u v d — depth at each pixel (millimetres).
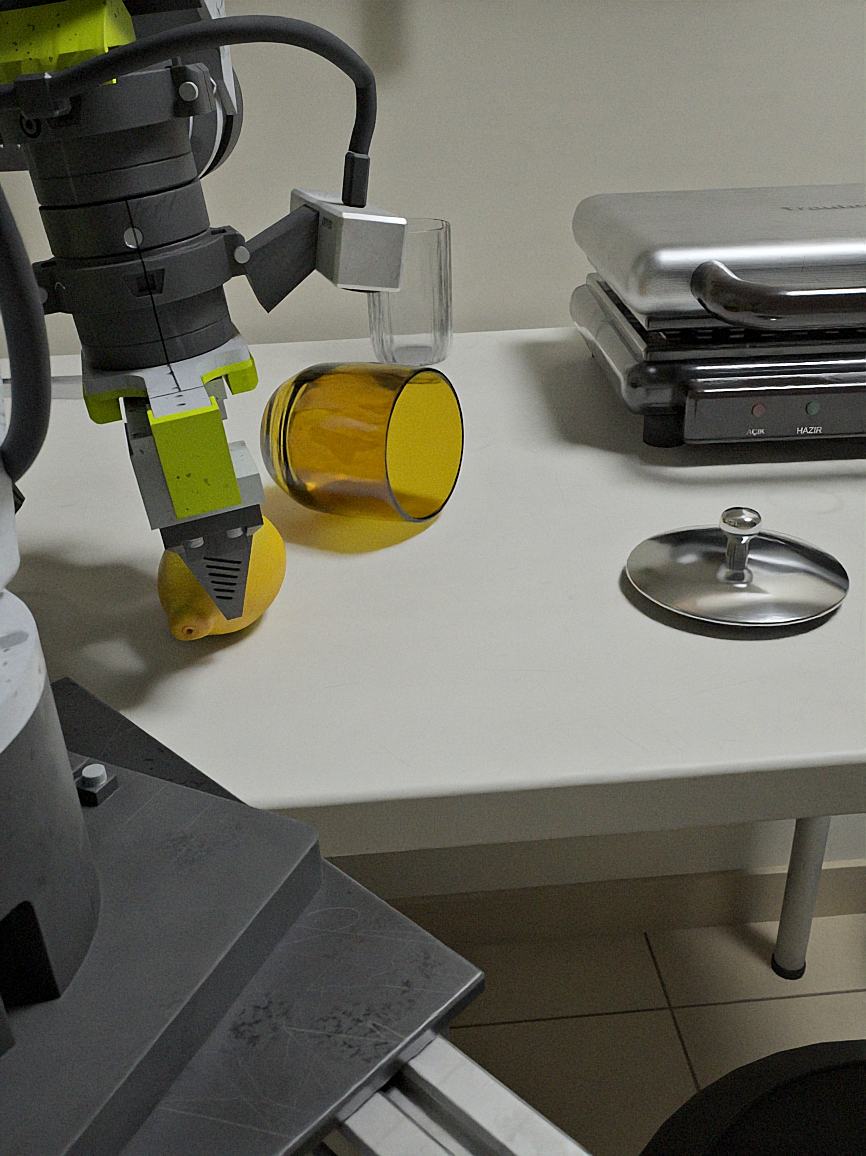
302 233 378
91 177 337
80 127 326
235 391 390
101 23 314
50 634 446
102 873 241
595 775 349
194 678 410
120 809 261
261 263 380
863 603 444
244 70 802
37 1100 189
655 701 385
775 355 593
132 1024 203
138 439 336
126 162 338
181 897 233
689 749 358
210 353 374
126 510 563
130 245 348
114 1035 201
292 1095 205
